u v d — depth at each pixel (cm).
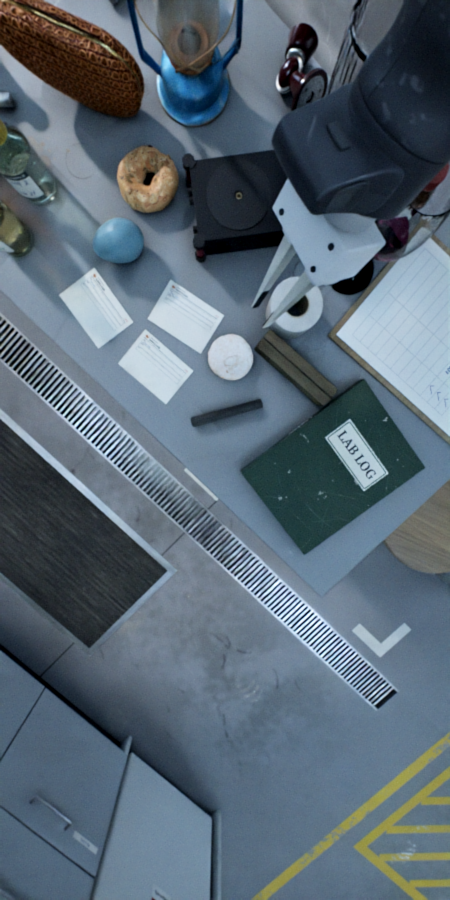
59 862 109.2
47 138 51.8
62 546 149.5
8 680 138.4
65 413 142.5
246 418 57.6
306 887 174.9
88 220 53.4
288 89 50.0
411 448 56.7
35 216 53.2
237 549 151.0
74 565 150.7
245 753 164.4
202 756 164.3
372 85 20.9
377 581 153.6
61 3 49.5
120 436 154.9
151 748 163.5
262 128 51.9
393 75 20.0
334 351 56.3
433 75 18.9
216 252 53.4
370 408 55.8
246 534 150.1
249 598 154.0
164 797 153.8
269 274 39.6
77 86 46.5
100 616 154.1
